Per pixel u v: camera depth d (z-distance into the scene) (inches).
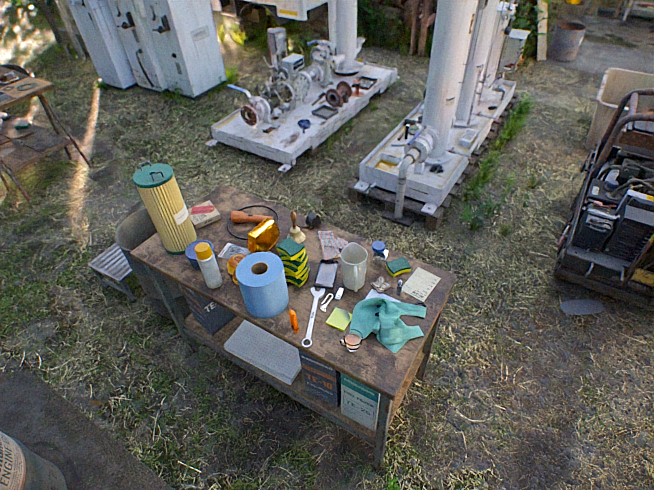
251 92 192.96
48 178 144.72
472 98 139.92
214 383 87.91
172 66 180.15
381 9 231.41
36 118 178.29
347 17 169.35
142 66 181.94
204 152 155.23
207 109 181.07
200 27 174.62
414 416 82.15
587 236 88.90
